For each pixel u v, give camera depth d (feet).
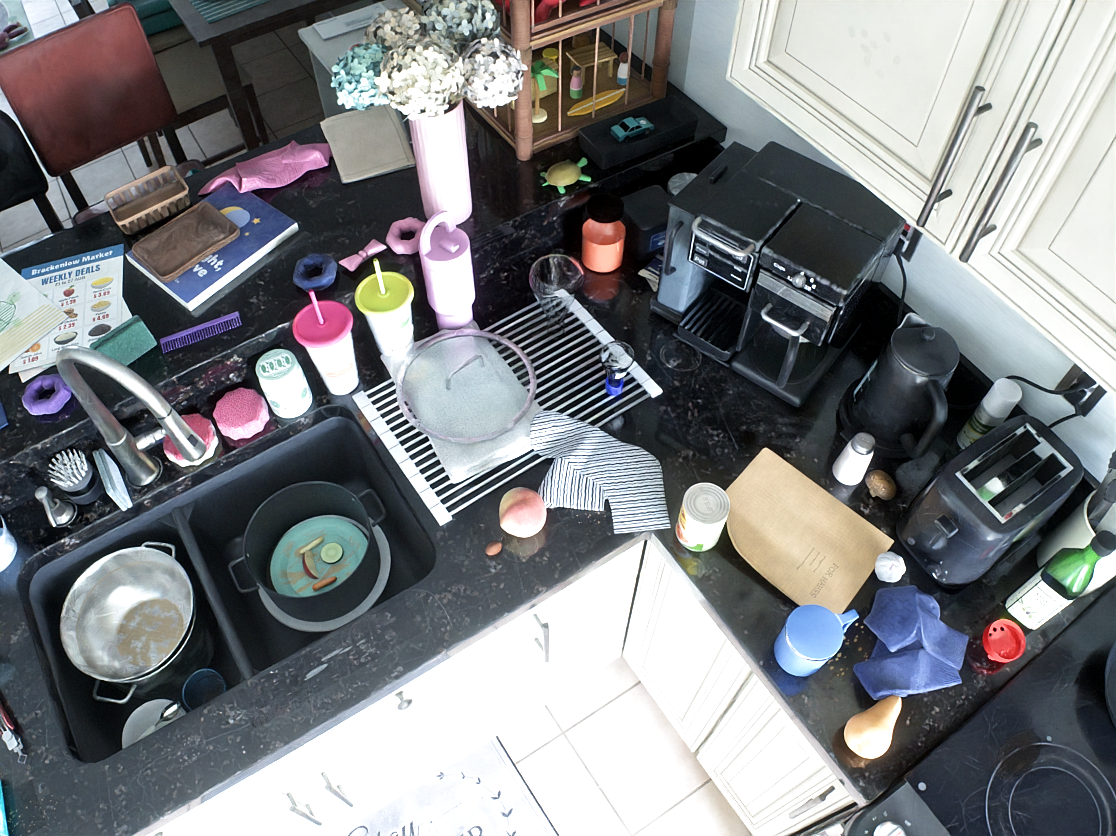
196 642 4.767
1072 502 4.635
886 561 4.420
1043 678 4.149
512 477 4.844
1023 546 4.604
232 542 5.462
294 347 5.187
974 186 3.103
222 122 11.601
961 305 4.819
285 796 4.773
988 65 2.808
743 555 4.491
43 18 13.573
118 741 4.612
